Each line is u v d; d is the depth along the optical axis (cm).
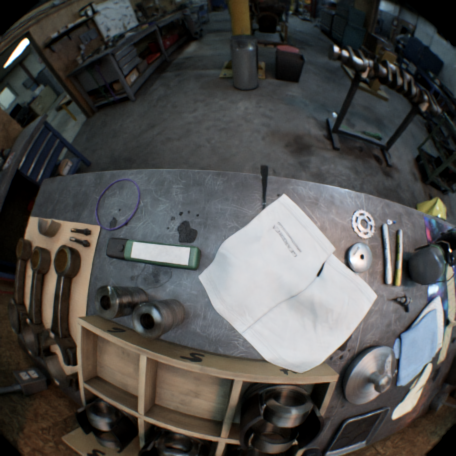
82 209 43.7
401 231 31.2
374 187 127.6
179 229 38.4
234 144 151.1
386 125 146.1
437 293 25.7
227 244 33.2
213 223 38.1
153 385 27.6
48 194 48.8
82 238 40.8
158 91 193.4
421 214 32.5
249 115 160.3
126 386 28.9
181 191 40.9
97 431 17.5
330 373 22.1
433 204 92.3
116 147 170.2
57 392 27.2
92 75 131.3
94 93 186.9
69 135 202.4
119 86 174.6
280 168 140.3
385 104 158.0
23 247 38.7
